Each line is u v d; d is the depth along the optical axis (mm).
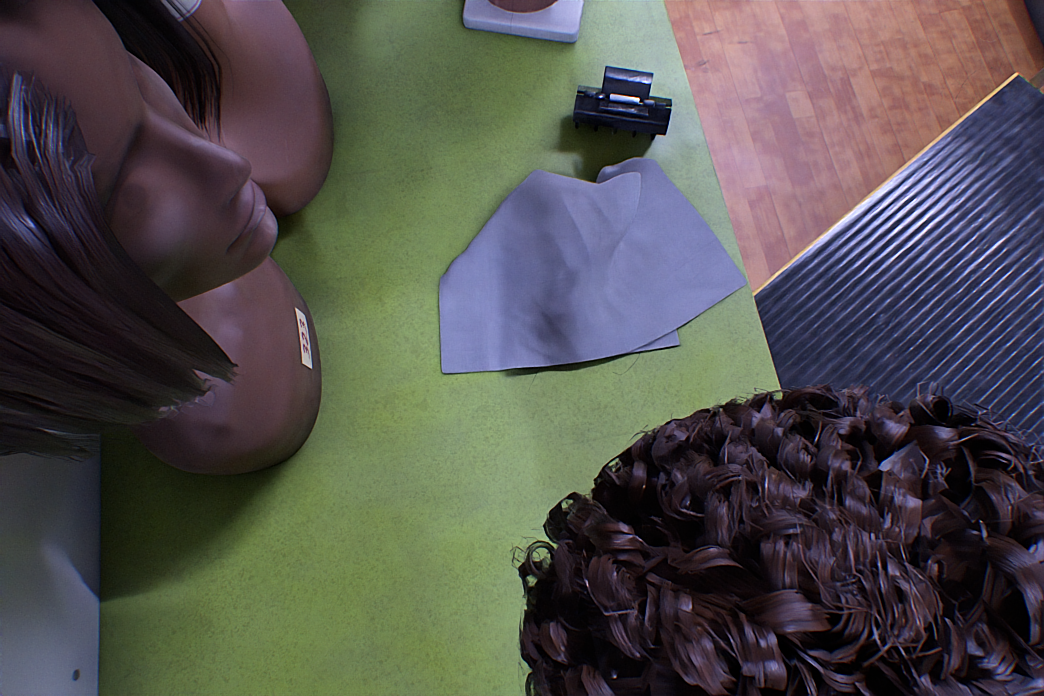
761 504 199
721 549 203
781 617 182
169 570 495
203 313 401
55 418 244
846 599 183
